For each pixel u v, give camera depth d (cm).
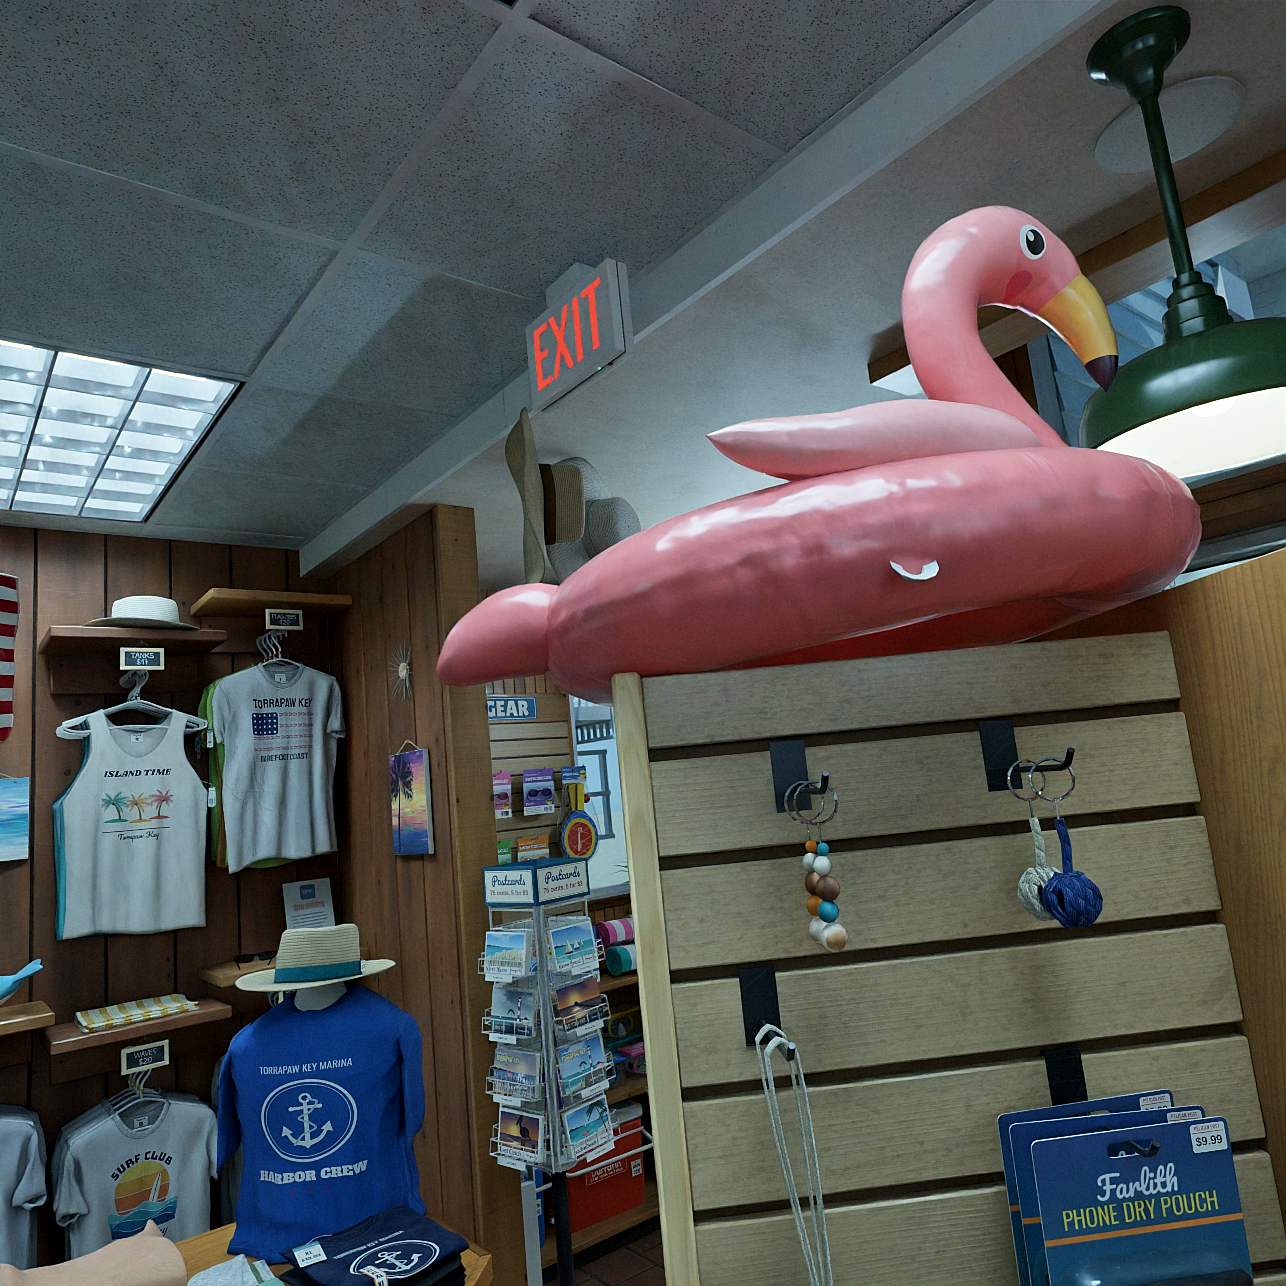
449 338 208.5
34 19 118.2
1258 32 125.3
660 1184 60.4
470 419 249.1
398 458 276.1
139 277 174.7
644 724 65.6
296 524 328.2
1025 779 66.4
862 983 63.4
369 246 171.9
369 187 155.8
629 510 249.6
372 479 291.3
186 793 295.9
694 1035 62.3
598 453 256.8
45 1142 275.9
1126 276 177.5
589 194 163.2
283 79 131.6
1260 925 62.1
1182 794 66.8
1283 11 122.1
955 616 89.8
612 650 65.7
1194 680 66.6
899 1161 61.6
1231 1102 63.4
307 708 325.0
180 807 294.2
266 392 225.9
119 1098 280.6
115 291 178.4
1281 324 103.3
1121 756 67.1
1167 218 120.8
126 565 319.2
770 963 64.4
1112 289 182.1
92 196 151.5
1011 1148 59.7
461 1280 163.6
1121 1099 61.0
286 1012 196.3
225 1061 194.4
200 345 201.4
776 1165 61.2
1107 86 132.8
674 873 64.0
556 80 136.6
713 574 60.3
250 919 322.3
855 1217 60.9
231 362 210.0
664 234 177.1
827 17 130.2
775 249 165.8
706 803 65.0
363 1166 188.5
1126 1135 55.7
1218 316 114.5
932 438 62.9
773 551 59.2
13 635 179.5
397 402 238.5
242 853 303.8
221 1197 296.4
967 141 141.7
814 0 127.1
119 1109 270.7
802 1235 55.6
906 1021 63.2
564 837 395.3
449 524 286.4
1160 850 66.1
